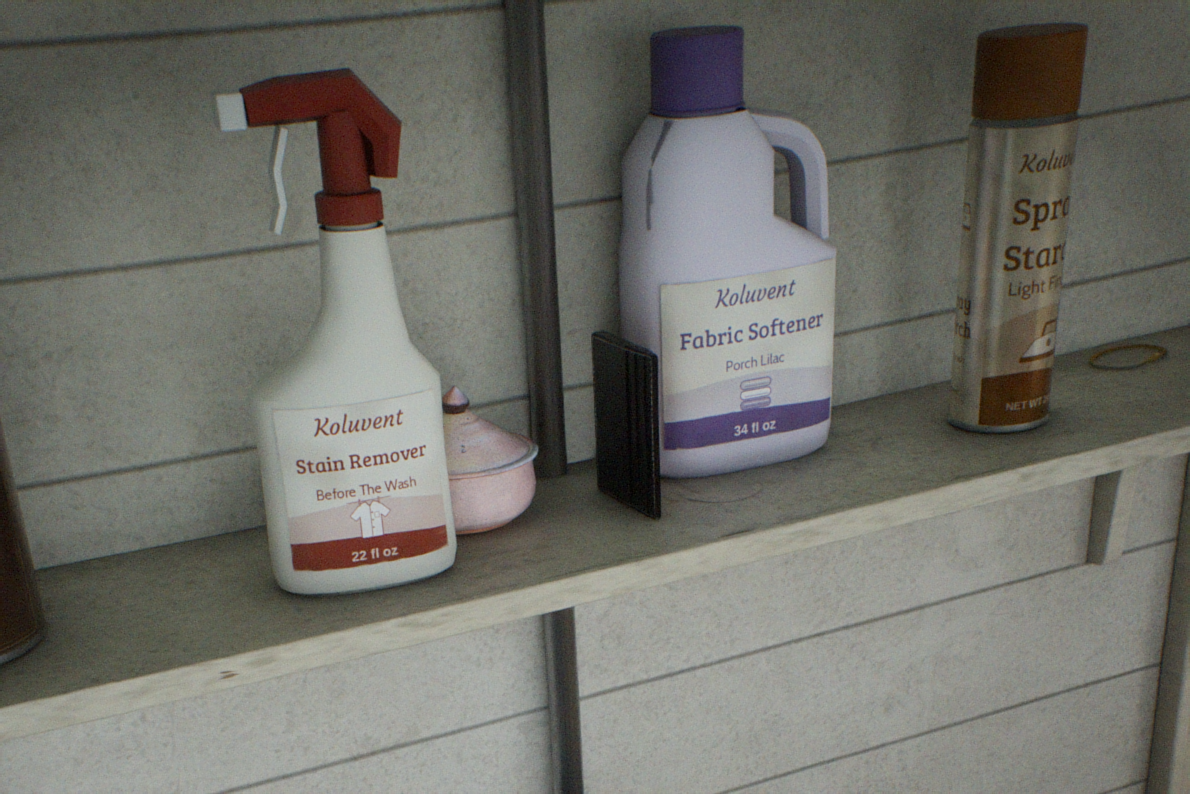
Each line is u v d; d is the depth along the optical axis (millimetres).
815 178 1138
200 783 1188
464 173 1108
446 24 1069
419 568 1020
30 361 1034
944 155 1263
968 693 1482
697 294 1111
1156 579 1528
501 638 1251
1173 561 1529
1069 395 1281
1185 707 1566
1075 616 1503
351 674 1207
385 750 1244
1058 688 1528
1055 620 1494
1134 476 1431
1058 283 1179
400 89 1071
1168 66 1322
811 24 1178
